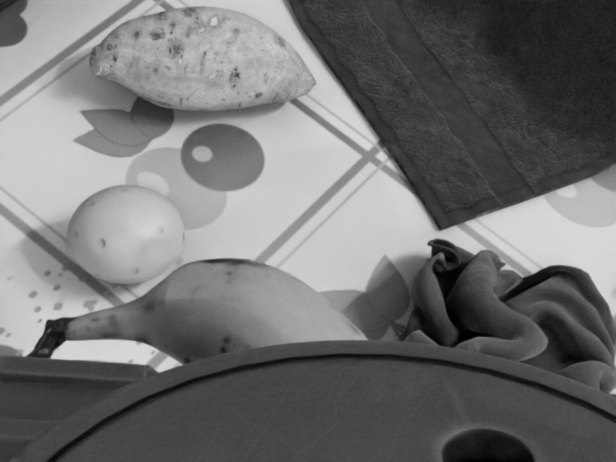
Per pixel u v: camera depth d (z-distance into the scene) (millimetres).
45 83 635
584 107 696
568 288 609
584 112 696
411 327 581
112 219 553
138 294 585
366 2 700
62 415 196
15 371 201
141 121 636
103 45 615
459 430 93
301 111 664
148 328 289
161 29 612
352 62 684
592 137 692
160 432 90
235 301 280
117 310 294
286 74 632
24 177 603
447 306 592
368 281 618
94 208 556
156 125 637
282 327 279
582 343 605
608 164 686
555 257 653
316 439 90
